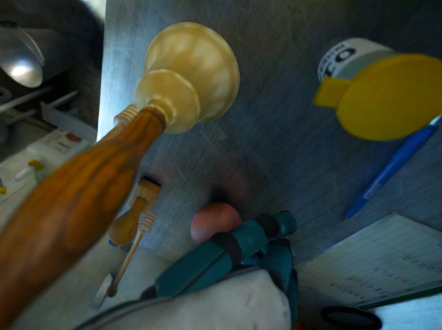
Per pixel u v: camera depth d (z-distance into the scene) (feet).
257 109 0.545
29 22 3.795
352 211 0.647
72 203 0.175
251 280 0.309
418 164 0.522
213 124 0.610
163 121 0.341
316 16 0.398
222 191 0.783
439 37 0.371
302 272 0.966
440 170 0.517
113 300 1.675
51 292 3.292
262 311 0.281
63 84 4.485
